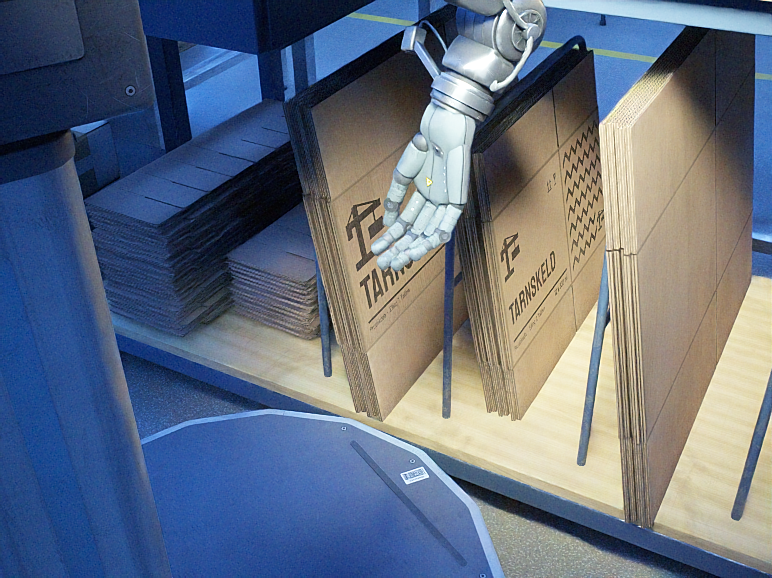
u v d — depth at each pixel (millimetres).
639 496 1190
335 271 1284
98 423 562
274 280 1530
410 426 1395
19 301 494
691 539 1210
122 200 1516
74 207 493
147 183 1566
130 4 434
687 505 1249
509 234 1290
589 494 1270
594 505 1267
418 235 940
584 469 1310
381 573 1052
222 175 1584
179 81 2060
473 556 1069
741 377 1475
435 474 1182
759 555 1175
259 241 1597
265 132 1732
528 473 1306
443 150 886
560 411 1416
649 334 1101
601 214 1637
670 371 1216
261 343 1581
